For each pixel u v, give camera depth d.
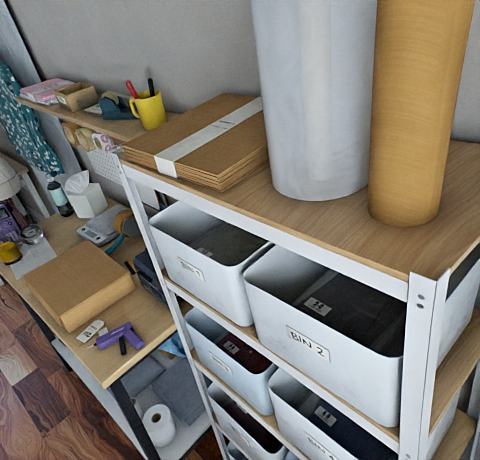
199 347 1.255
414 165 0.519
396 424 0.717
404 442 0.697
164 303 1.437
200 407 1.792
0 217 1.892
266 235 0.672
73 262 1.613
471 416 1.080
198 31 1.098
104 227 1.874
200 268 0.929
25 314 2.935
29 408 2.319
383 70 0.479
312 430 0.941
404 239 0.555
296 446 1.074
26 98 1.782
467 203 0.593
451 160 0.688
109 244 1.823
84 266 1.579
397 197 0.552
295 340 0.770
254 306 0.819
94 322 1.443
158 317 1.413
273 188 0.718
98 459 2.020
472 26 0.670
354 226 0.594
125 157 0.938
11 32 1.961
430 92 0.468
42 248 1.890
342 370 0.714
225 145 0.811
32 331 2.787
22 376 2.503
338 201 0.651
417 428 0.650
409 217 0.564
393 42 0.454
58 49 1.749
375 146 0.538
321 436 0.923
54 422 2.220
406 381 0.608
